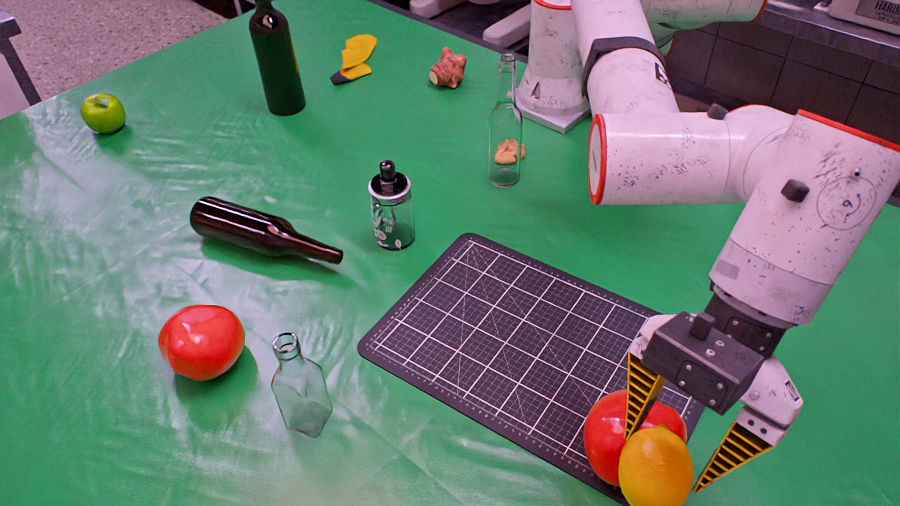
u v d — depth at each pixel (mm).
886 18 1509
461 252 1118
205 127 1406
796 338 976
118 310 1059
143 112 1453
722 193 577
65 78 3205
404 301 1047
